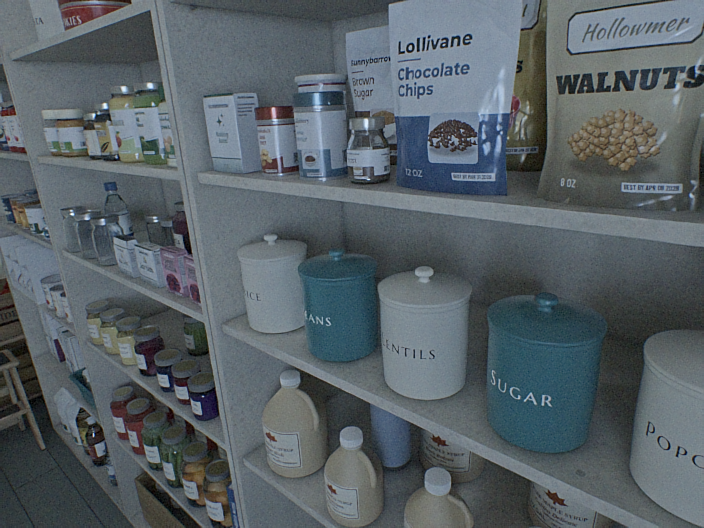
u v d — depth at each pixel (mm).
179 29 742
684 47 357
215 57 796
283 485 924
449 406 622
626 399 616
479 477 917
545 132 598
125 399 1617
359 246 1104
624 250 724
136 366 1392
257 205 917
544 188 459
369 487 801
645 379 457
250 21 834
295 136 713
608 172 401
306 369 751
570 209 414
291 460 922
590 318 519
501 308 556
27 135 1353
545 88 576
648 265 708
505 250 857
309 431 913
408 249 1008
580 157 414
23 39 1307
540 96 581
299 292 840
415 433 1047
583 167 415
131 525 1912
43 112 1319
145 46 1173
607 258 744
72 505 2028
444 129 489
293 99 630
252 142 759
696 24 353
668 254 686
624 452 527
